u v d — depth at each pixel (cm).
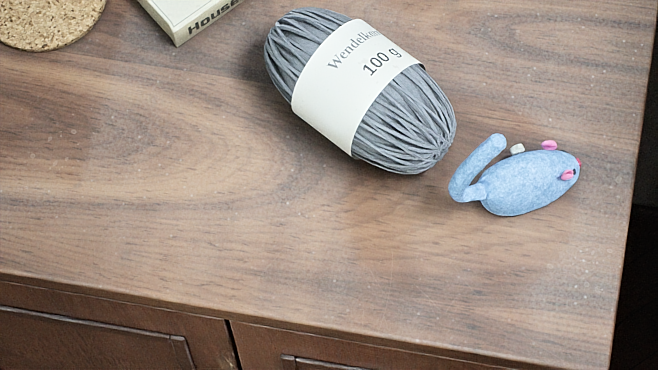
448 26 133.0
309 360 131.6
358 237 125.9
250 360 134.9
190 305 124.5
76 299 130.2
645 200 202.4
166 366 140.3
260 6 134.4
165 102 131.2
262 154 129.0
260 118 130.3
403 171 124.4
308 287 124.4
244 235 126.3
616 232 125.1
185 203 127.6
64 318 133.9
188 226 126.8
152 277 125.2
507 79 130.8
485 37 132.4
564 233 125.3
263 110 130.6
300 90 124.0
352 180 127.8
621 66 130.8
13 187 128.8
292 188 127.7
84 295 129.3
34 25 133.9
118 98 131.6
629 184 126.7
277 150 129.1
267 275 124.9
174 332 132.5
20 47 133.2
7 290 131.5
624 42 131.7
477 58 131.7
